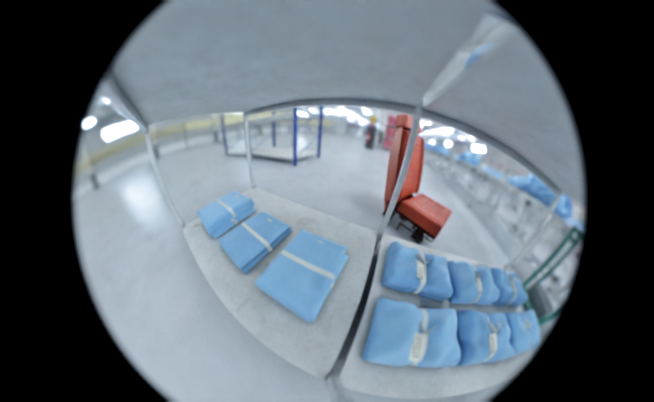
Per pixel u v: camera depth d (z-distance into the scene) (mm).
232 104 474
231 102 434
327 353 234
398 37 80
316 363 201
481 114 167
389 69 179
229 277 410
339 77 272
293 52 148
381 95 367
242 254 477
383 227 720
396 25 59
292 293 353
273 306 358
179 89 132
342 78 277
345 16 61
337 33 97
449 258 561
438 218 719
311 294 359
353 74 242
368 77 245
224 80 200
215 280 374
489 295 225
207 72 131
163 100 128
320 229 769
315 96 497
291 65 202
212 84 196
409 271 416
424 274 416
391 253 549
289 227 703
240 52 112
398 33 72
